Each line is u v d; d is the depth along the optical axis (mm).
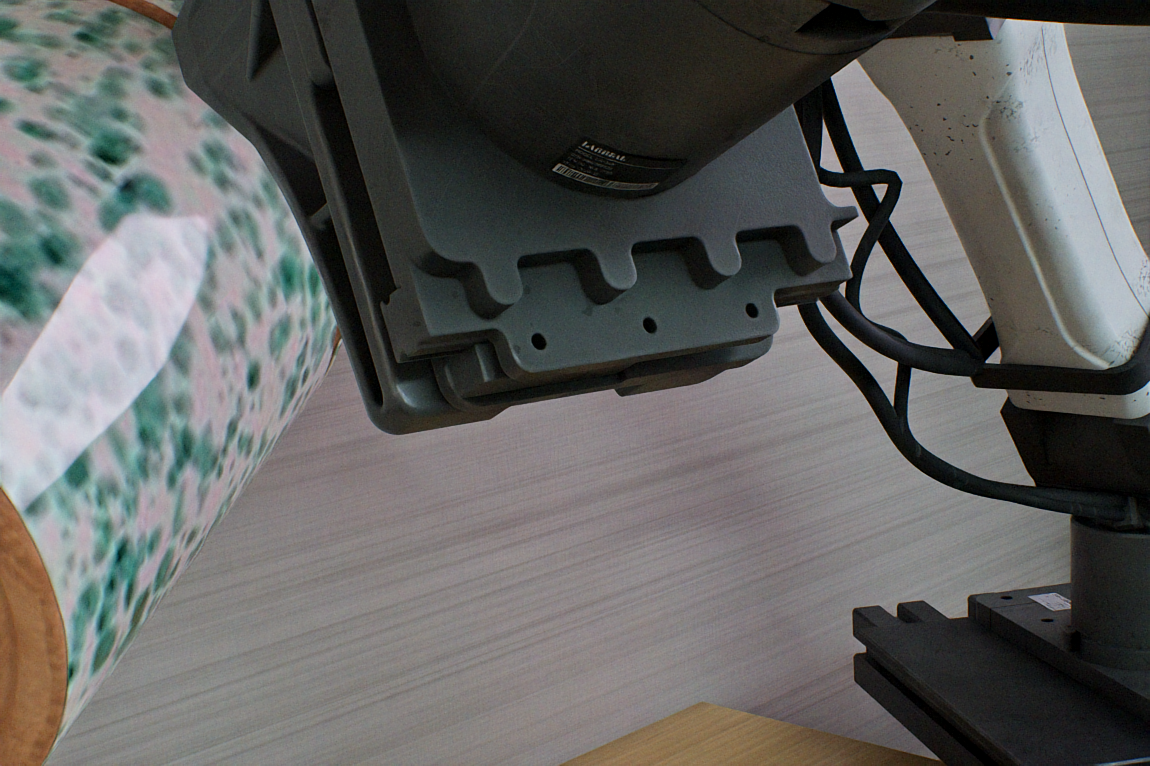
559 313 272
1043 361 773
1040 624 891
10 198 362
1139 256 766
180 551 389
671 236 281
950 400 1146
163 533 375
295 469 782
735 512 1000
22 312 346
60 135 382
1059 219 717
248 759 776
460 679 861
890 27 247
